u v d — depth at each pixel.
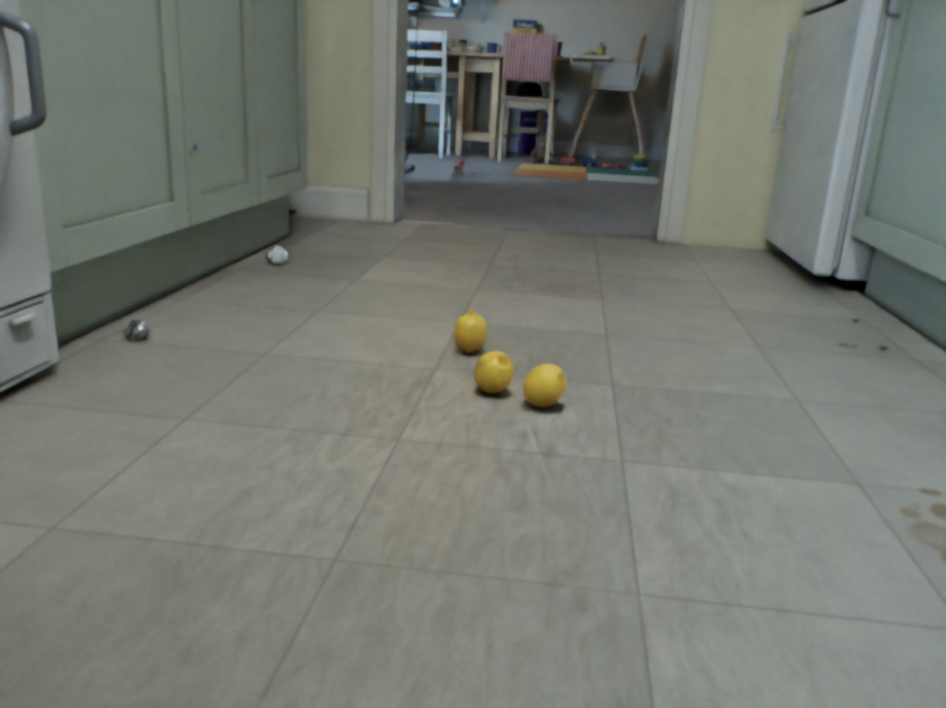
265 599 0.747
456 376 1.361
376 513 0.909
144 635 0.691
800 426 1.225
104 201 1.411
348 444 1.081
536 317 1.752
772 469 1.074
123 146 1.456
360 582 0.781
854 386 1.418
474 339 1.450
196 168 1.730
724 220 2.729
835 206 2.091
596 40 6.438
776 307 1.955
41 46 1.200
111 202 1.433
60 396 1.189
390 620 0.727
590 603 0.767
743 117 2.623
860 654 0.715
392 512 0.913
